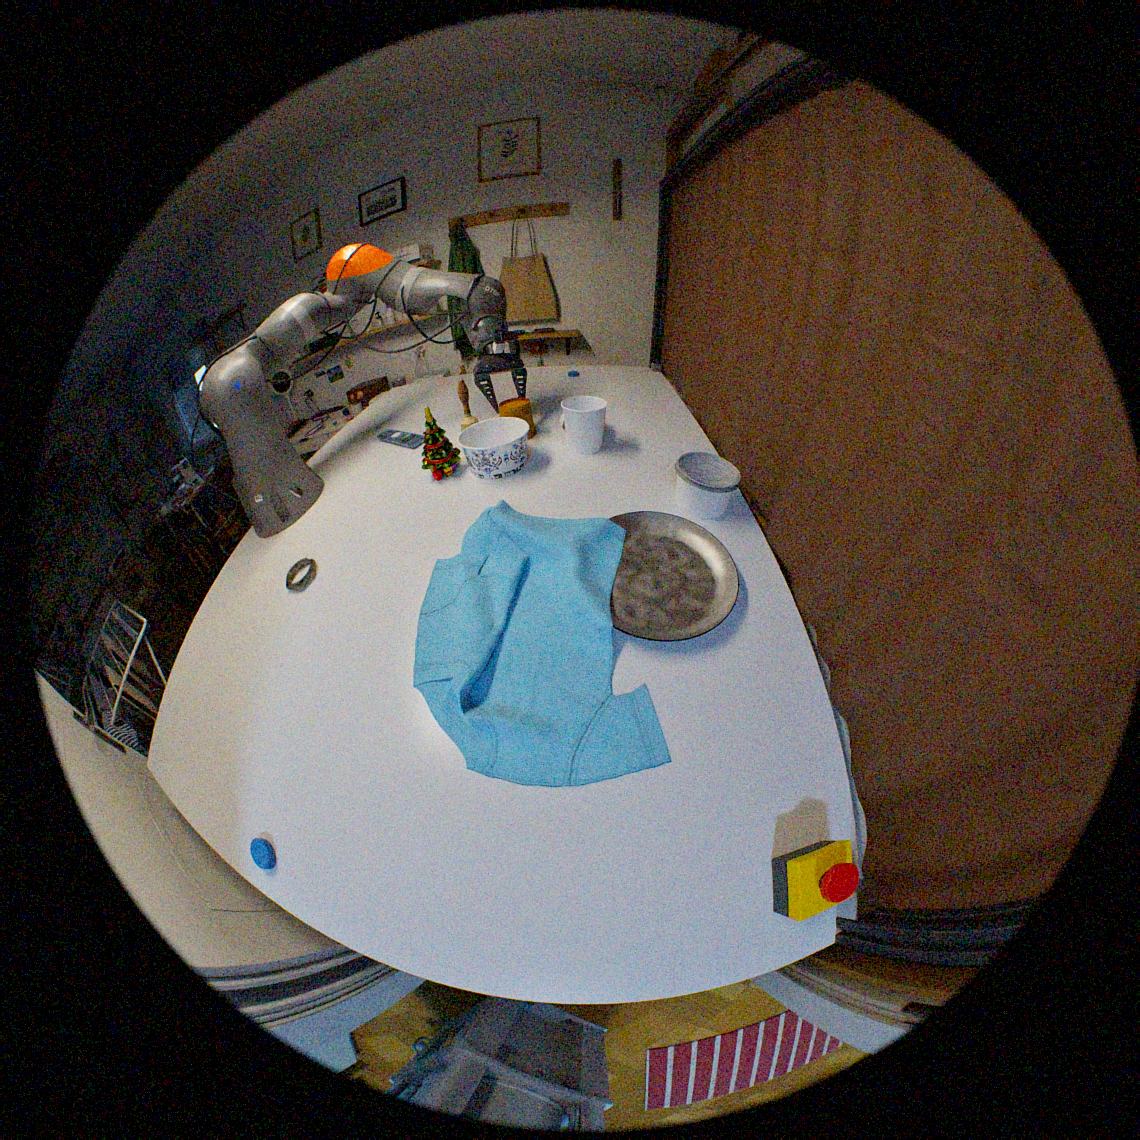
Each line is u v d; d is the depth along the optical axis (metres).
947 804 0.108
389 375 1.599
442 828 0.238
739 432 0.598
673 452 0.693
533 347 1.569
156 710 0.312
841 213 0.139
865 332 0.209
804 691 0.331
